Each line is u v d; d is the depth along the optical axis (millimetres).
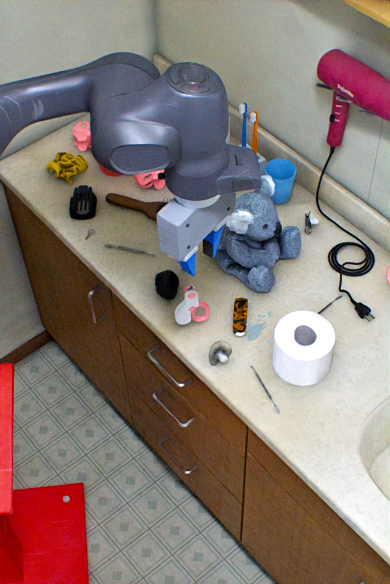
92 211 1894
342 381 1600
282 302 1723
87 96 1087
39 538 2211
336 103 1576
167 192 1931
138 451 2384
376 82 1468
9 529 2045
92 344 2199
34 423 2448
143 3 2014
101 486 2317
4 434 1612
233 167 1102
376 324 1682
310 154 1865
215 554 2186
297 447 1514
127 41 2060
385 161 1671
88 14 1921
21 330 2507
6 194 2096
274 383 1601
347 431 1532
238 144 2029
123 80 1041
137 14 2024
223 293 1741
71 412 2469
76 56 1979
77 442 2406
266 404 1573
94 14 1933
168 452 2068
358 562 1544
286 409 1565
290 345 1546
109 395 2351
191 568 2164
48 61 1930
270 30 1733
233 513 2012
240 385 1600
